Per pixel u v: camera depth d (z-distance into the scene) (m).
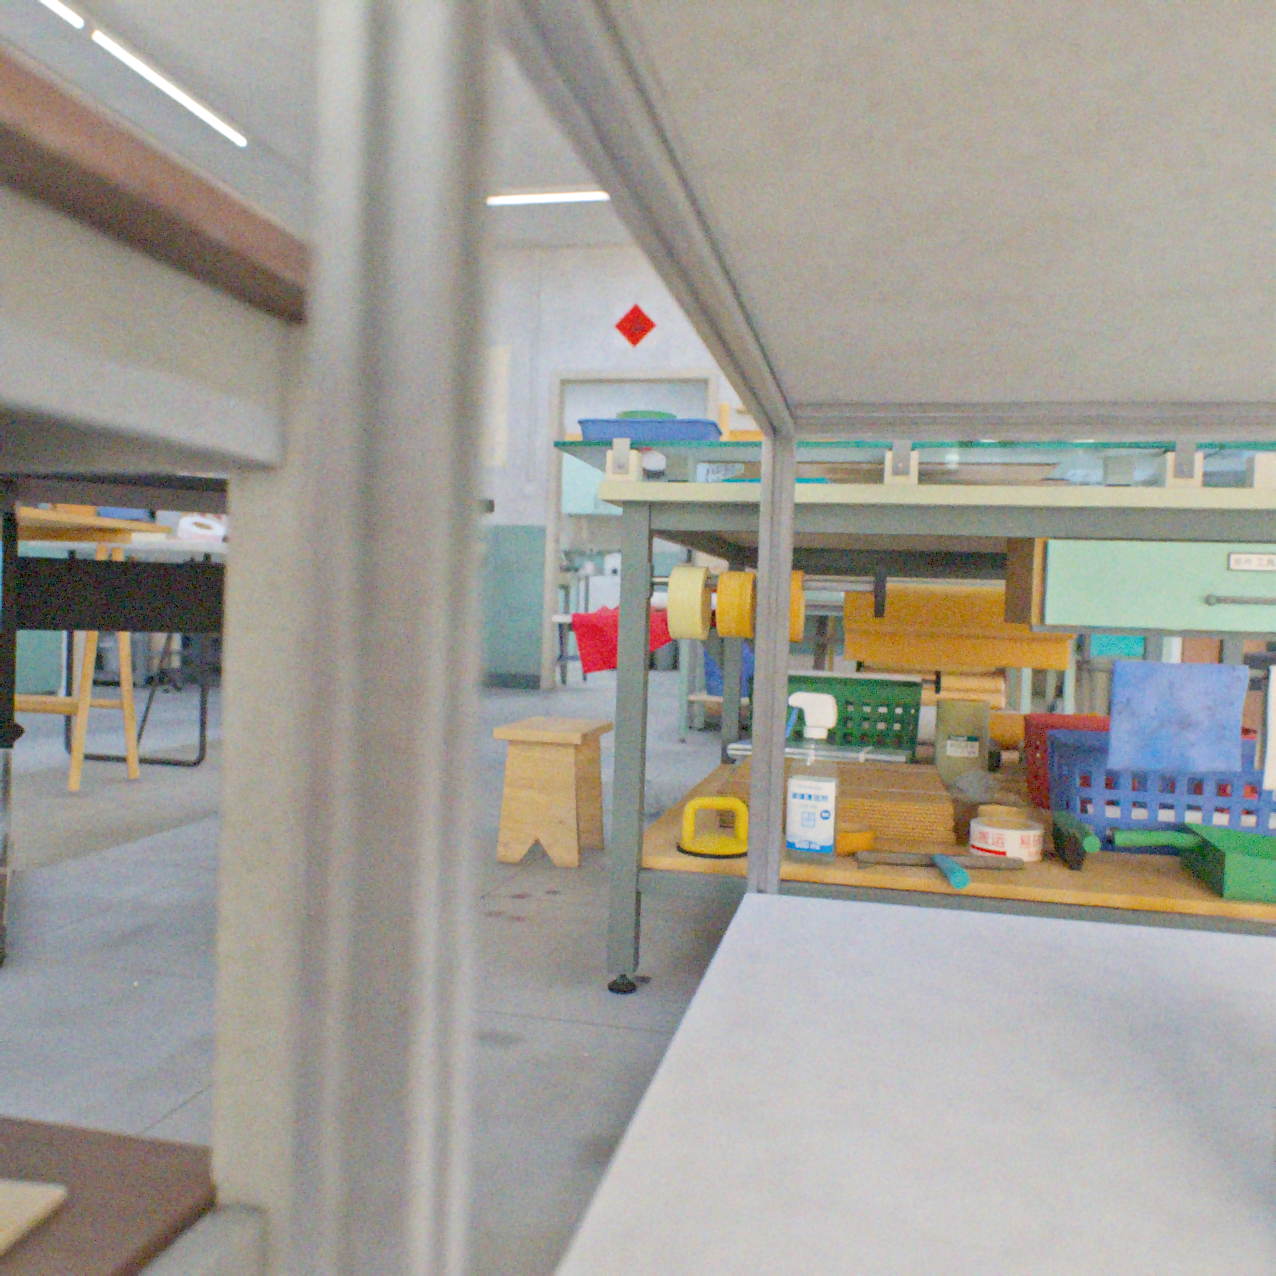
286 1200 0.675
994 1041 0.927
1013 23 0.479
